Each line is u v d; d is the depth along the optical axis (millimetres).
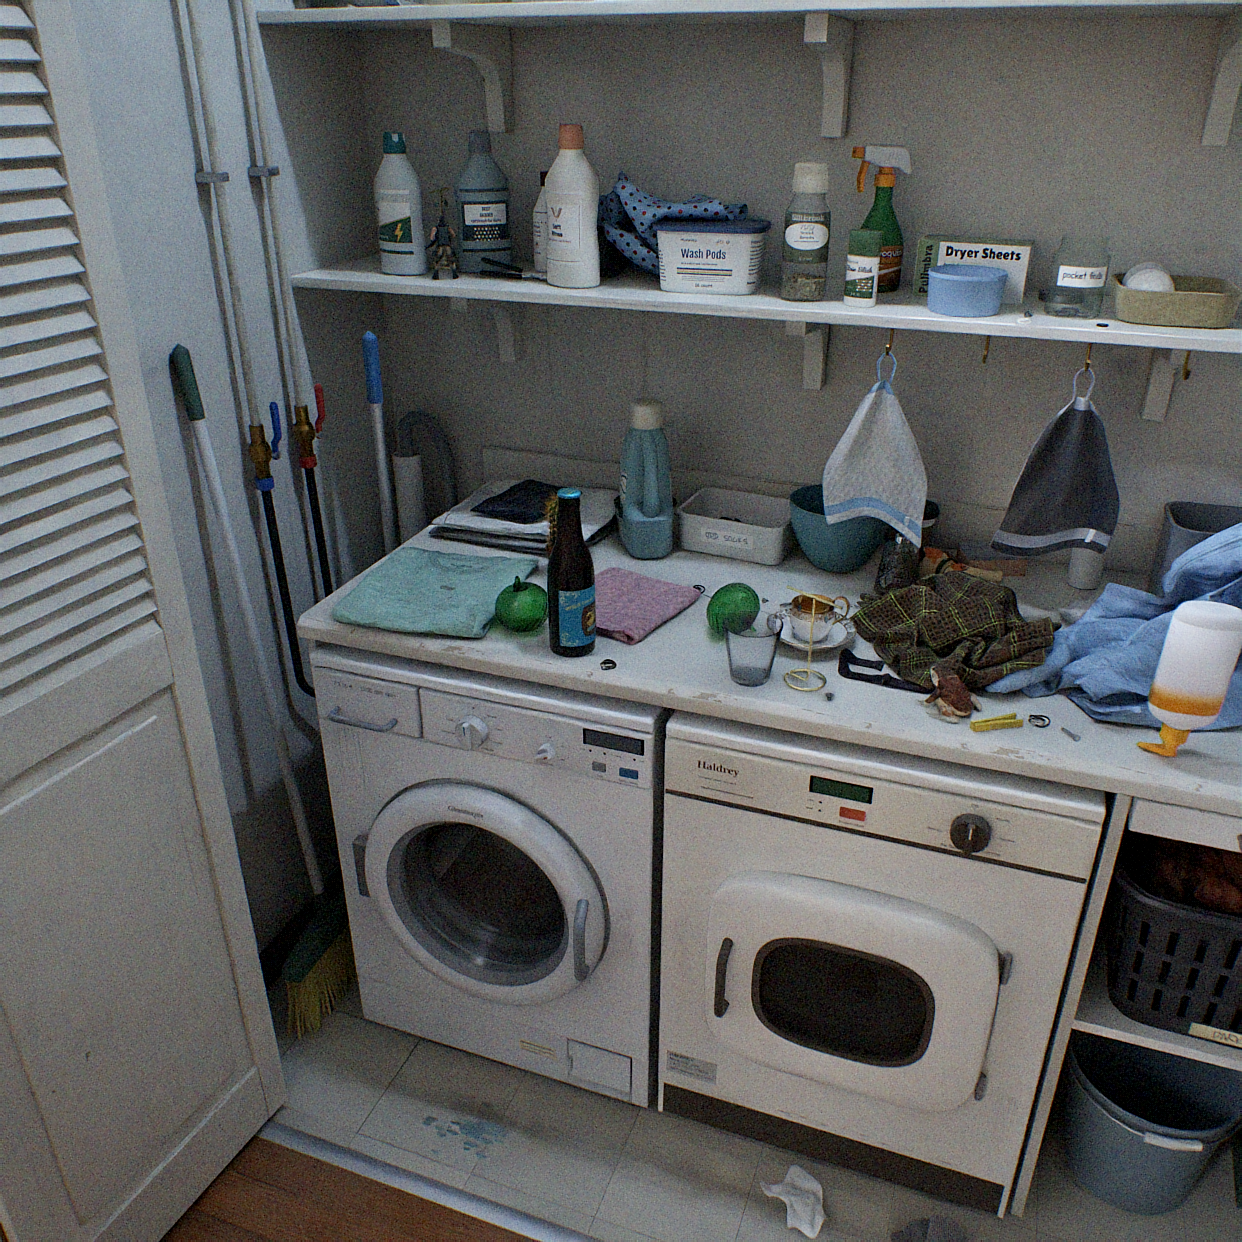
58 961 1436
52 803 1379
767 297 1735
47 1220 1498
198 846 1646
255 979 1818
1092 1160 1776
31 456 1257
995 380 1872
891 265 1751
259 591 1998
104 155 1516
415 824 1783
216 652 1911
